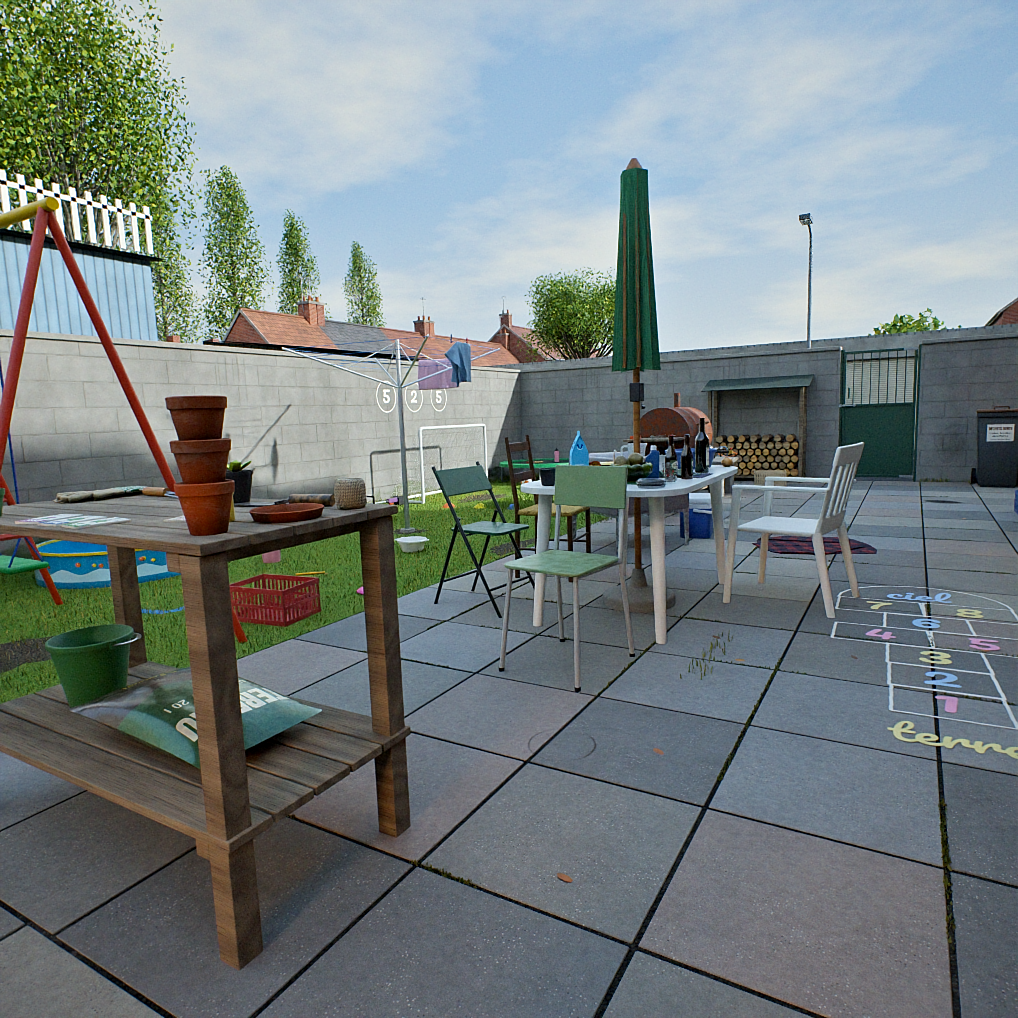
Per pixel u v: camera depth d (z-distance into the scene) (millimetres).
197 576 1248
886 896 1489
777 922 1425
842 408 9501
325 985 1307
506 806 1884
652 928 1421
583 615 3635
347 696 2678
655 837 1724
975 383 8667
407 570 4870
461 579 4537
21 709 1974
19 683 2942
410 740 2290
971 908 1446
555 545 3111
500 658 2883
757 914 1450
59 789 2060
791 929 1405
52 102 11040
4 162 9951
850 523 6137
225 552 1287
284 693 2730
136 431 6077
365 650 3208
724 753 2129
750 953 1347
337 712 1877
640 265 3550
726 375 10185
